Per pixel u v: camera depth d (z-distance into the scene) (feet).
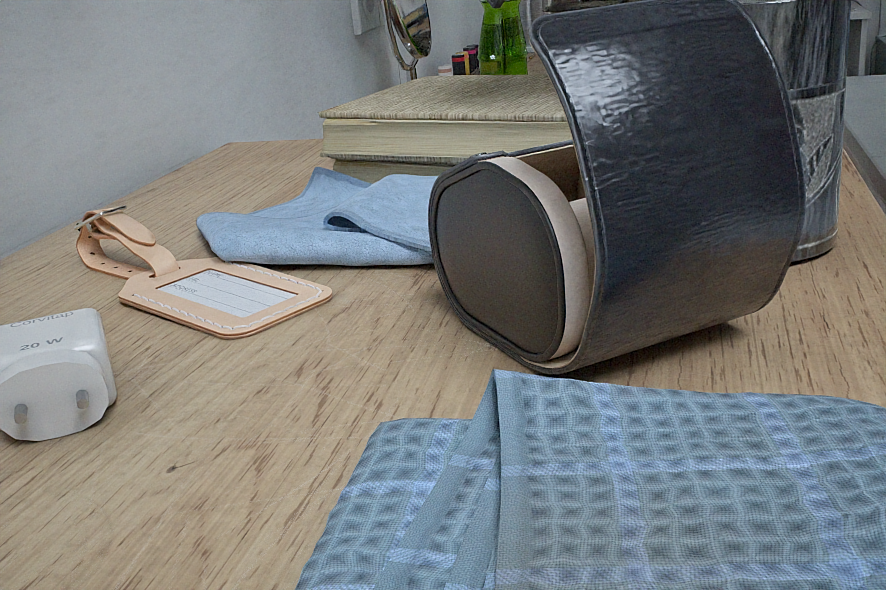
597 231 0.911
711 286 1.017
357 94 3.757
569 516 0.723
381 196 1.597
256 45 2.885
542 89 1.841
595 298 0.939
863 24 10.428
